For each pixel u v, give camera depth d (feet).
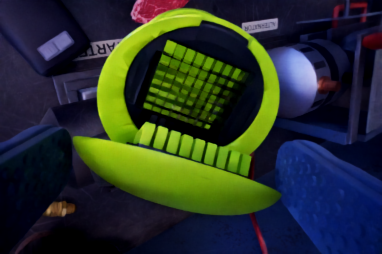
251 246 1.569
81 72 1.260
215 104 0.439
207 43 0.376
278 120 2.046
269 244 1.568
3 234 0.207
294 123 1.934
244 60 0.390
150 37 0.368
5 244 0.215
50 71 1.141
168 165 0.248
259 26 1.877
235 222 1.770
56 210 1.291
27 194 0.241
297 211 0.296
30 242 1.243
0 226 0.203
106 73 0.394
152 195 0.293
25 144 0.245
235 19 1.746
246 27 1.811
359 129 1.787
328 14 2.305
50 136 0.279
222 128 0.464
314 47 1.575
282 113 1.674
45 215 1.274
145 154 0.250
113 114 0.430
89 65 1.299
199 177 0.251
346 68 1.618
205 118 0.455
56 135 0.294
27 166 0.238
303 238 1.581
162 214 1.752
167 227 1.800
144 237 1.709
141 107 0.436
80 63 1.274
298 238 1.586
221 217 1.830
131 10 1.356
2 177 0.203
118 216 1.569
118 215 1.568
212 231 1.717
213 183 0.255
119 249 1.467
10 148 0.230
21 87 1.163
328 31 2.218
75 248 1.461
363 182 0.215
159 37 0.370
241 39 0.375
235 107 0.440
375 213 0.185
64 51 1.151
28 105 1.192
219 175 0.252
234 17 1.738
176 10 0.507
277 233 1.640
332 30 2.195
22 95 1.171
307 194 0.273
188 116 0.454
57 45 1.128
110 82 0.401
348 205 0.213
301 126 1.893
